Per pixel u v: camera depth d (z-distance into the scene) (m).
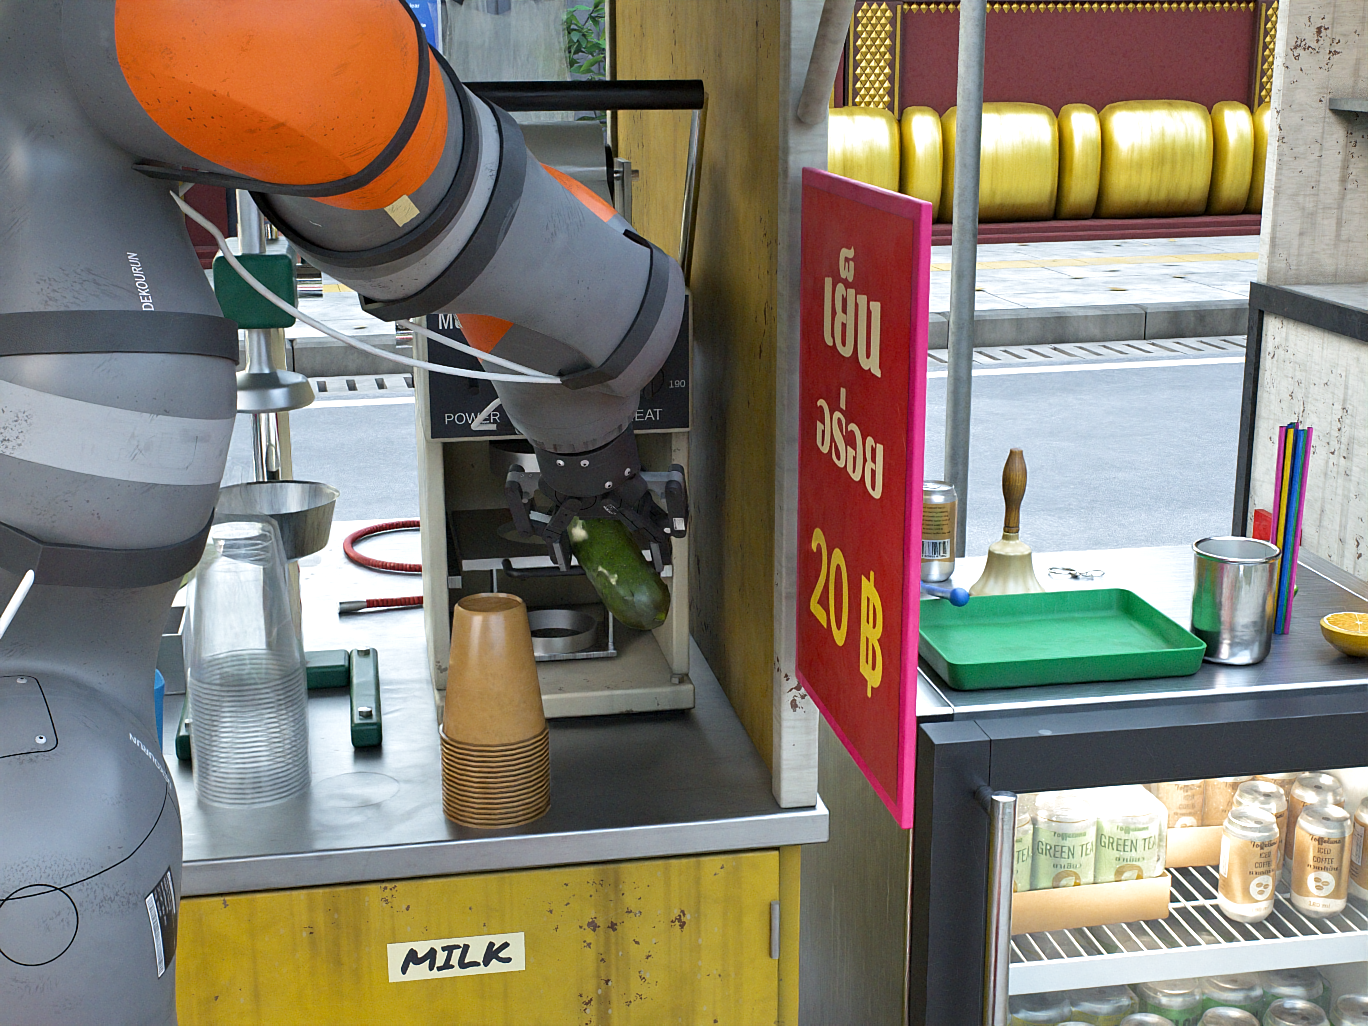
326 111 0.834
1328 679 1.676
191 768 1.588
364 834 1.456
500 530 1.781
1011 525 1.898
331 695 1.759
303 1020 1.465
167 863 0.902
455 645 1.452
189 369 0.866
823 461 1.333
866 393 1.211
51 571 0.859
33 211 0.856
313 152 0.851
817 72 1.300
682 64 1.812
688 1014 1.526
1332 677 1.681
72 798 0.861
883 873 1.720
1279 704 1.626
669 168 1.916
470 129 0.993
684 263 1.701
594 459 1.314
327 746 1.635
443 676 1.681
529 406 1.255
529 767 1.464
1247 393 3.716
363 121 0.854
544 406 1.249
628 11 2.136
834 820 1.896
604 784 1.550
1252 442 3.726
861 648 1.255
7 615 0.859
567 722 1.688
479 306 1.086
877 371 1.182
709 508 1.789
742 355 1.598
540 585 1.921
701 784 1.549
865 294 1.201
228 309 1.570
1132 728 1.572
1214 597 1.696
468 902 1.464
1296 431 1.762
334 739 1.651
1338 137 3.589
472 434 1.601
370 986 1.468
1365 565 3.332
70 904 0.848
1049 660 1.647
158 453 0.863
